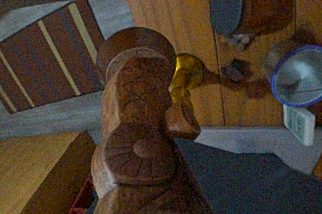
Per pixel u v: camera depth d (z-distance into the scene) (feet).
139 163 0.247
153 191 0.221
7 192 4.133
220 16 0.937
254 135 1.510
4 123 6.696
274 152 1.570
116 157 0.251
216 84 1.389
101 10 3.886
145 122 0.323
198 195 0.258
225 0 0.882
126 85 0.380
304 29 1.071
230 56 1.260
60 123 6.044
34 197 3.872
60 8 3.975
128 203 0.203
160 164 0.257
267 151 1.577
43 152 5.308
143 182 0.232
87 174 5.733
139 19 1.232
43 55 4.725
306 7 1.001
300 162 1.581
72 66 4.760
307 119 1.086
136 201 0.206
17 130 6.753
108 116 0.340
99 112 5.472
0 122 6.721
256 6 0.846
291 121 1.291
